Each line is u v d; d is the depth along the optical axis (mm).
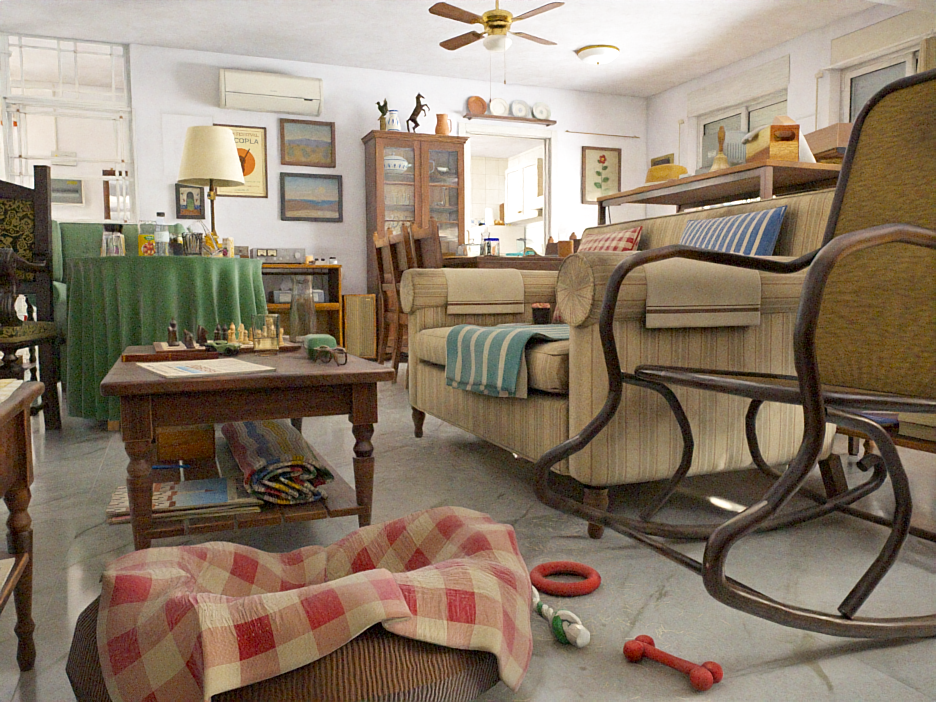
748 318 1779
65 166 6874
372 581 936
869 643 1211
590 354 1680
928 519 1858
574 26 5457
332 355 1738
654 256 1590
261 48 5893
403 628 904
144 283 3030
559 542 1709
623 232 2721
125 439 1359
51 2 4934
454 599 966
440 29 5497
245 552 1187
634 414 1720
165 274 3044
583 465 1720
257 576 1164
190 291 3109
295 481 1562
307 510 1517
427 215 6343
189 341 1931
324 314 6428
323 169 6365
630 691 1071
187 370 1451
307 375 1440
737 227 2138
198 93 5958
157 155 5878
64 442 2913
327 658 871
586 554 1630
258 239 6207
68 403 3169
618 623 1290
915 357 1455
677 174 3097
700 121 6932
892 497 2056
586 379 1696
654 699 1050
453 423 2478
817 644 1209
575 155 7253
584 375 1702
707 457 1804
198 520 1456
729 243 2128
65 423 3344
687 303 1710
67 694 1075
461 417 2412
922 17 4782
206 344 1858
